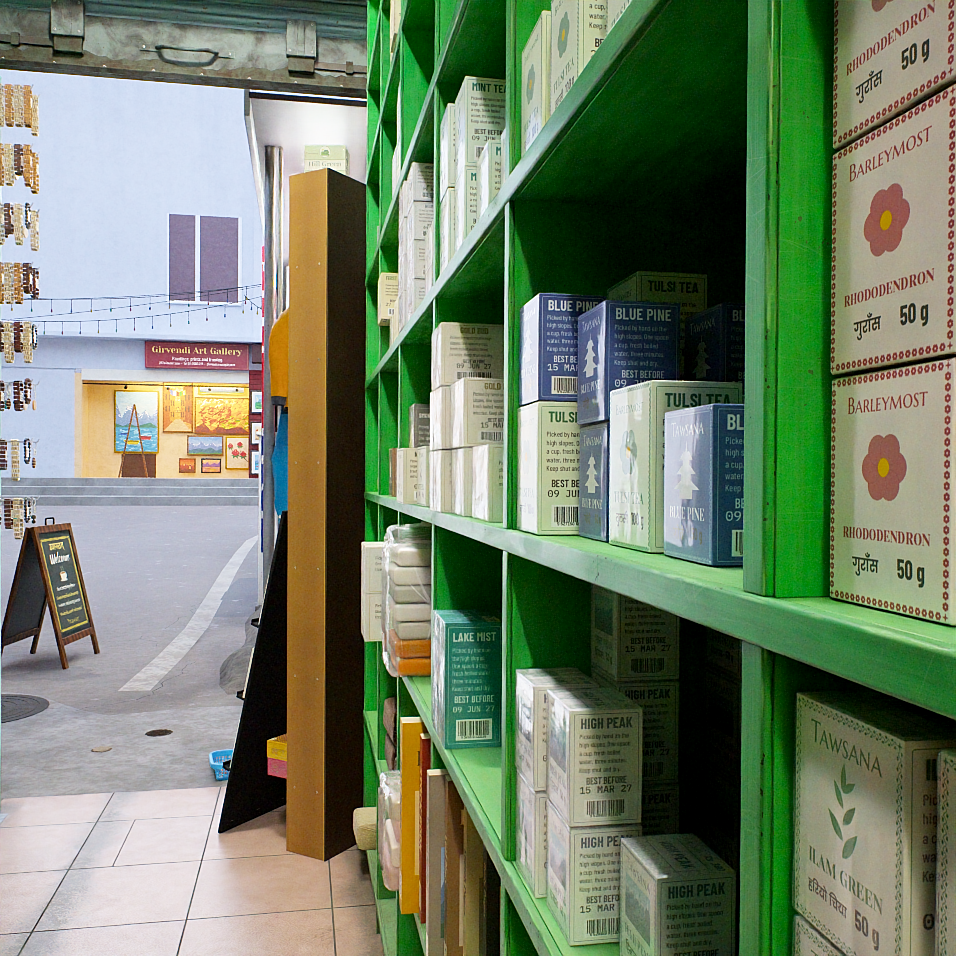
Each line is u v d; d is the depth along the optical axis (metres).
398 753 1.667
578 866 0.649
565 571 0.606
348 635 2.581
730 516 0.468
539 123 0.714
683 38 0.496
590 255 0.799
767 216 0.350
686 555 0.499
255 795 2.785
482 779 1.005
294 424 2.550
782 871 0.354
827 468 0.355
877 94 0.318
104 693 4.404
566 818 0.656
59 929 2.124
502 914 0.799
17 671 4.880
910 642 0.264
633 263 0.806
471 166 1.069
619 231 0.804
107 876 2.405
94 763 3.337
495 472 0.907
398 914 1.671
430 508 1.209
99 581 7.598
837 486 0.343
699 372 0.673
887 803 0.291
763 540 0.352
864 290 0.325
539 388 0.711
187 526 10.557
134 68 2.981
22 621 5.123
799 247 0.352
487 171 0.983
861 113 0.327
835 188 0.343
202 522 10.894
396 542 1.940
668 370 0.640
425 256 1.442
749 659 0.361
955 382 0.283
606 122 0.615
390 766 1.961
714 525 0.467
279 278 4.768
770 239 0.350
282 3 3.066
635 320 0.636
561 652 0.798
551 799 0.698
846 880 0.313
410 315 1.514
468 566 1.235
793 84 0.351
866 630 0.284
